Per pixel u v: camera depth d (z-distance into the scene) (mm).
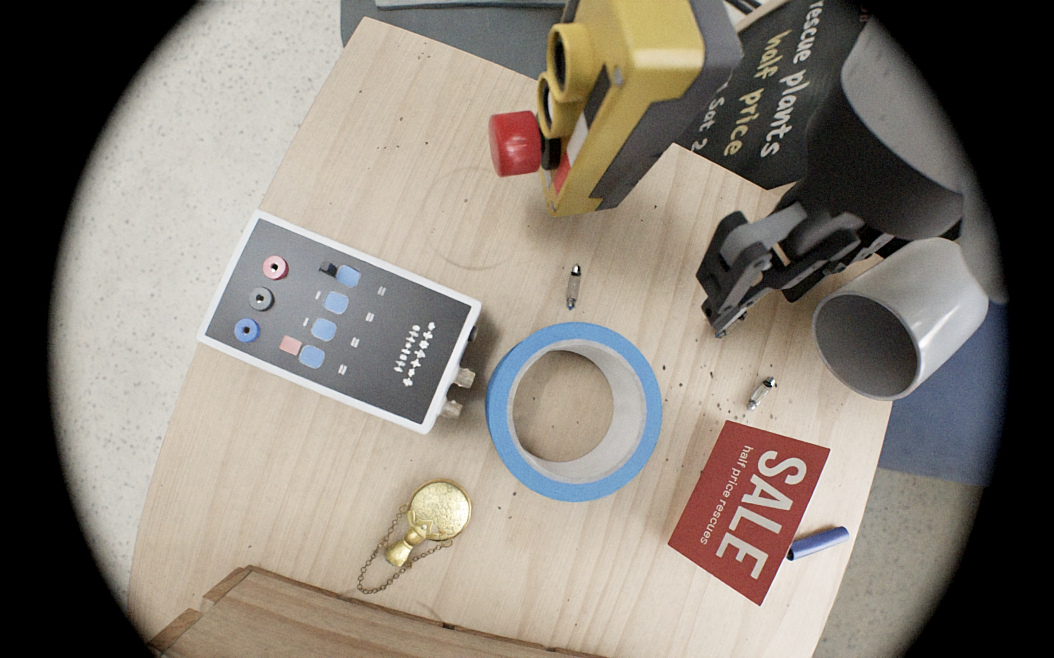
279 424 259
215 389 255
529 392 284
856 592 978
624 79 134
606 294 297
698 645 290
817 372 318
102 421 752
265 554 252
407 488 268
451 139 288
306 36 867
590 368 291
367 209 276
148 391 773
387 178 280
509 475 278
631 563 287
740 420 305
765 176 432
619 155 191
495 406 231
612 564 285
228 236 818
